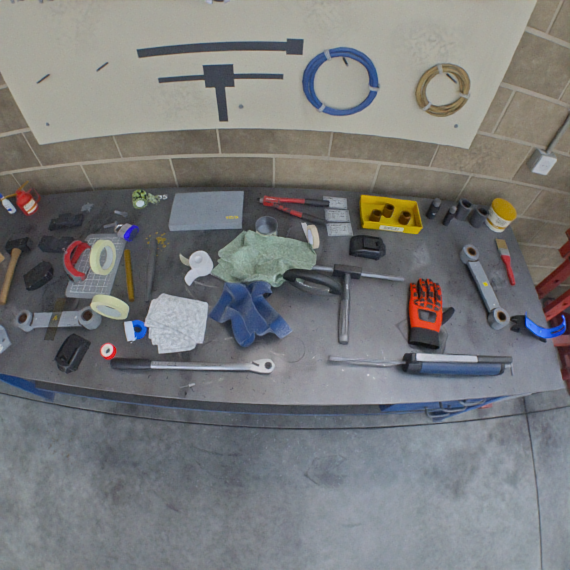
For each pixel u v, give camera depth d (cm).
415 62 77.2
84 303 97.2
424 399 84.6
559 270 109.9
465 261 107.2
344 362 90.0
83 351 87.5
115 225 111.8
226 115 96.6
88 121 94.9
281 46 76.4
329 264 106.2
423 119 93.7
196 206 114.0
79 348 85.8
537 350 91.4
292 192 122.2
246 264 102.6
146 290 97.6
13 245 103.4
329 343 92.8
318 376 88.0
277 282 100.6
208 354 90.4
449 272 105.9
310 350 91.7
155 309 93.4
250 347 91.8
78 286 100.0
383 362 87.0
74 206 118.8
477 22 63.4
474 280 104.5
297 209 117.9
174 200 115.5
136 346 90.8
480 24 63.7
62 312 92.5
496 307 96.4
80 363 87.3
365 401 84.5
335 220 115.4
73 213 116.9
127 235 107.2
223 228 112.4
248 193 121.6
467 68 75.9
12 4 55.8
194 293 99.9
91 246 108.2
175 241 109.8
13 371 84.4
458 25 65.4
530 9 56.1
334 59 79.2
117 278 102.1
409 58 76.4
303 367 89.2
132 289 98.3
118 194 121.7
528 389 84.9
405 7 63.8
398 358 90.7
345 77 83.9
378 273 101.8
